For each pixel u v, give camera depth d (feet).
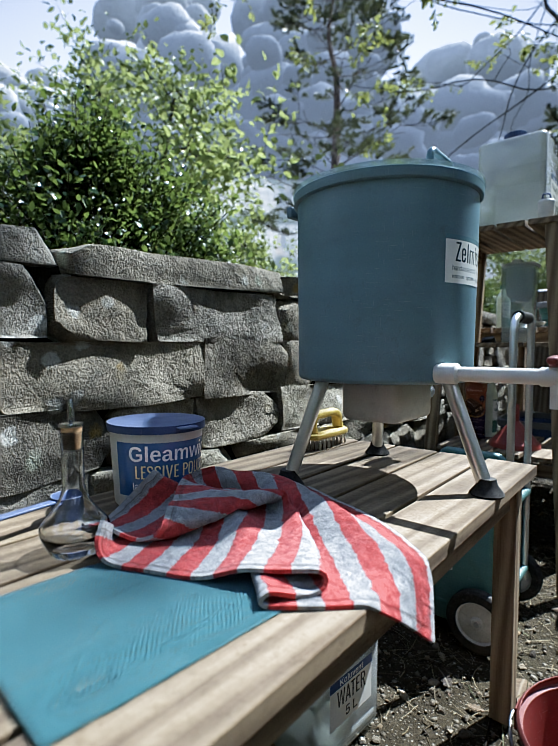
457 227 2.320
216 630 1.257
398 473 2.850
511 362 3.739
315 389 2.614
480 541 3.842
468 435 2.453
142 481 2.119
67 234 5.032
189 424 2.230
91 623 1.275
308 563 1.479
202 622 1.287
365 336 2.321
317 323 2.492
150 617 1.313
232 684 1.069
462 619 3.828
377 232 2.271
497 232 4.965
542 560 5.488
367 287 2.303
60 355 2.736
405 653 3.778
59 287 2.715
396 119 48.317
